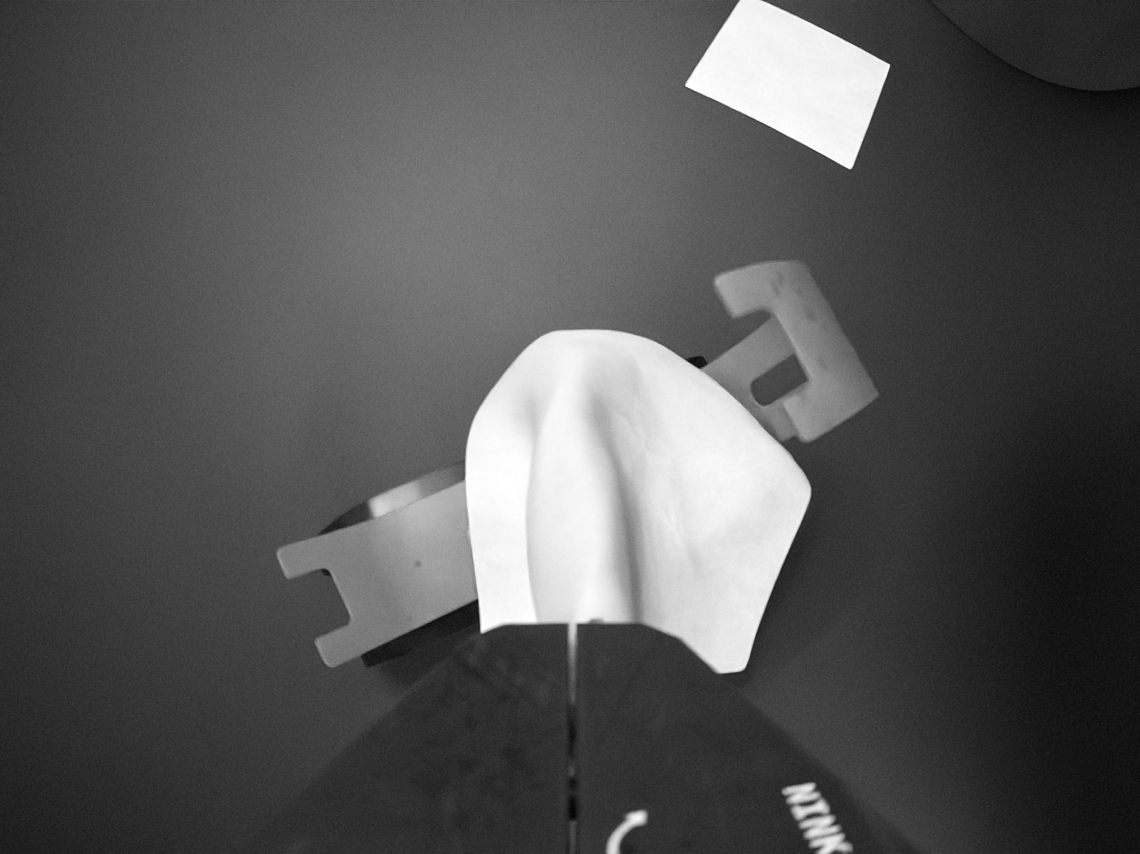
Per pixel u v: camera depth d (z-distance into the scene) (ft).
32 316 0.838
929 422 0.766
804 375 0.782
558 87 0.867
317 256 0.830
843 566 0.739
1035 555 0.728
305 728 0.720
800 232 0.816
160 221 0.855
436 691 0.241
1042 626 0.709
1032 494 0.743
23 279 0.852
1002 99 0.858
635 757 0.199
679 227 0.821
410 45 0.893
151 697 0.728
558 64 0.875
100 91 0.917
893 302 0.796
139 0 0.955
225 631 0.744
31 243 0.864
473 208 0.834
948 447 0.760
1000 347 0.781
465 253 0.823
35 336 0.832
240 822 0.694
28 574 0.762
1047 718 0.685
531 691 0.242
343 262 0.827
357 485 0.774
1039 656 0.702
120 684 0.731
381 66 0.887
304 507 0.771
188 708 0.725
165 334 0.820
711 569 0.624
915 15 0.892
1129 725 0.679
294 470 0.779
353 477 0.776
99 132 0.899
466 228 0.829
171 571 0.760
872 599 0.730
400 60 0.888
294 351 0.807
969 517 0.742
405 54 0.890
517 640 0.284
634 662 0.264
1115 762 0.671
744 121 0.850
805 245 0.813
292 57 0.902
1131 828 0.657
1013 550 0.731
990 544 0.734
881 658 0.716
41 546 0.769
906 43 0.879
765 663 0.722
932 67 0.870
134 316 0.828
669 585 0.573
